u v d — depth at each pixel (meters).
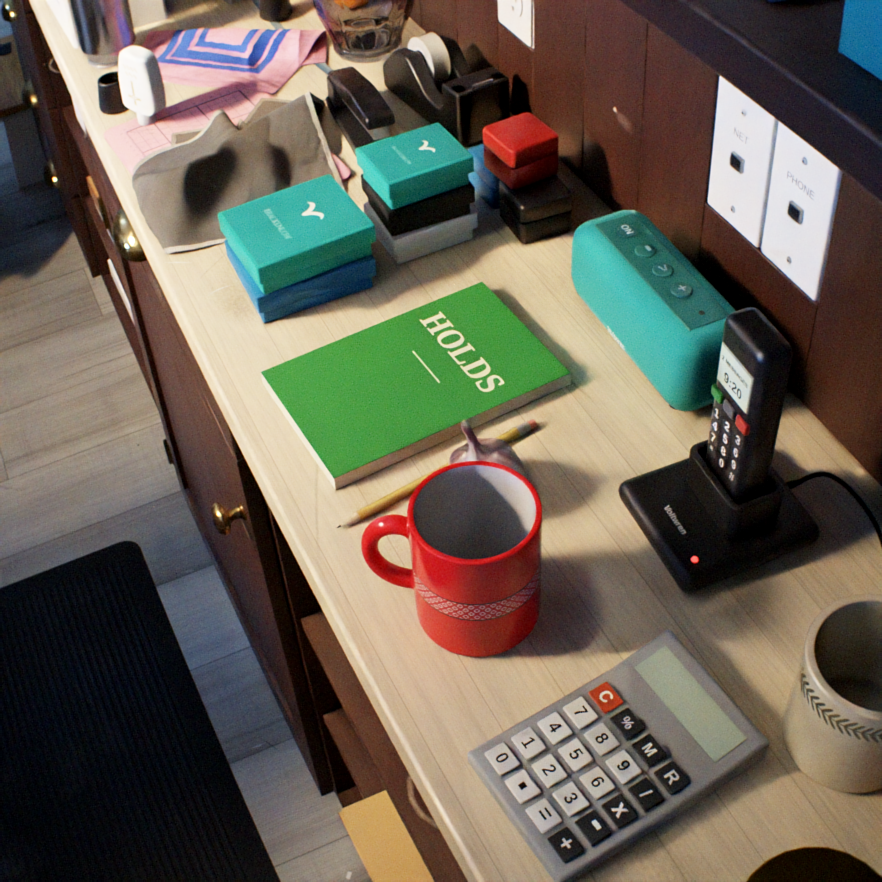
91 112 1.266
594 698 0.731
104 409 2.254
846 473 0.871
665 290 0.900
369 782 1.378
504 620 0.750
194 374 1.225
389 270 1.049
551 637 0.783
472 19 1.224
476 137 1.175
